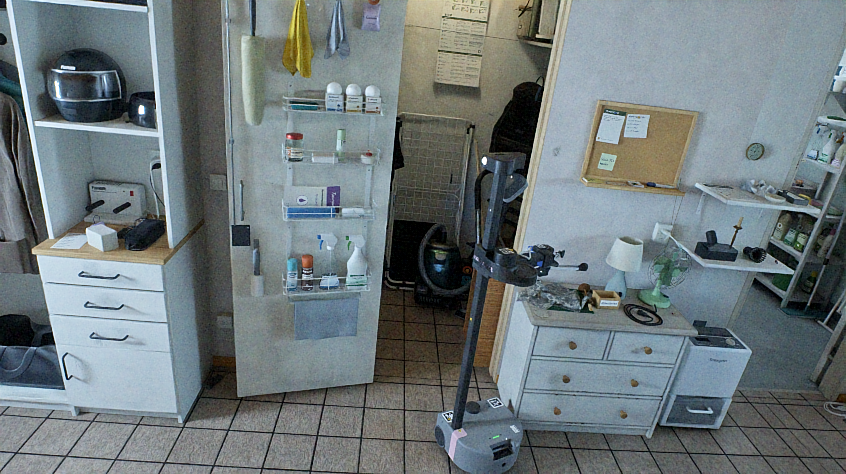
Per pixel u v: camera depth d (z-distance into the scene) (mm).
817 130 4028
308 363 2552
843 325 3016
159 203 2343
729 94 2268
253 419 2398
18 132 1875
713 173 2416
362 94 2091
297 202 2170
